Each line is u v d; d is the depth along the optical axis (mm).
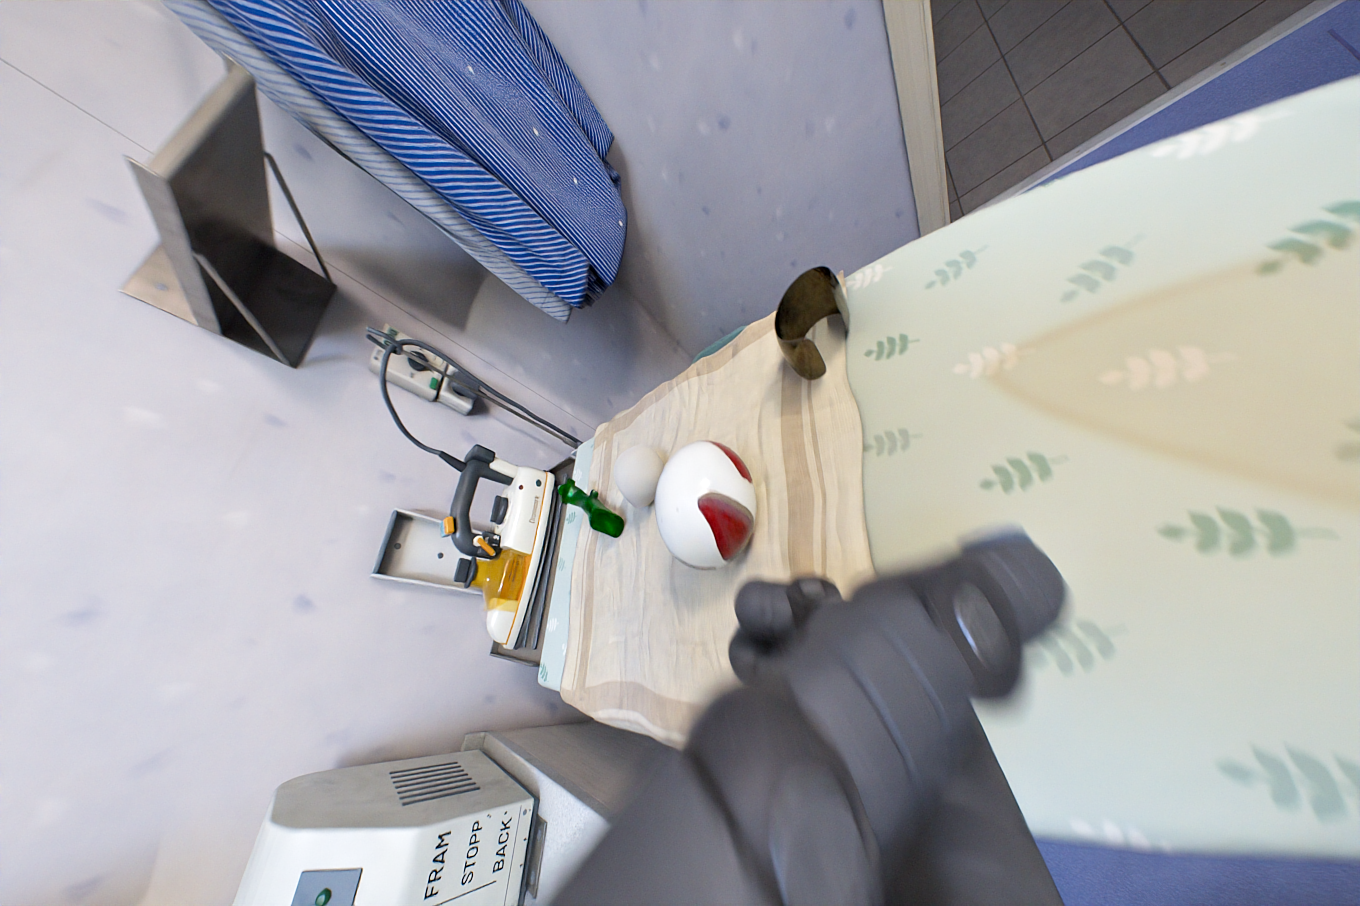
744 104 822
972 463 202
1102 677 149
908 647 56
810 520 261
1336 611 119
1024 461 186
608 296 1222
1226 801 123
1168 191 175
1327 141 145
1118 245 183
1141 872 566
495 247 621
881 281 276
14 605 384
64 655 400
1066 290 193
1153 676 140
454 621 702
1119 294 177
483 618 744
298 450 572
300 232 619
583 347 1092
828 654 56
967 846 53
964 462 205
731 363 375
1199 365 153
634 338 1295
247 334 547
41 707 386
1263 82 702
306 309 605
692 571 335
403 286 731
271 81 433
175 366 492
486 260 633
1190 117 764
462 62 599
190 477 487
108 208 471
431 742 643
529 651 553
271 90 450
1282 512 130
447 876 409
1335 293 135
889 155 881
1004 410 198
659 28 733
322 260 598
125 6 511
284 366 576
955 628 59
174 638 456
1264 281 147
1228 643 131
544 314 998
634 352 1281
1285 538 128
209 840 452
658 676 329
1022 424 191
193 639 467
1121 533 156
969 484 200
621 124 874
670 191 994
